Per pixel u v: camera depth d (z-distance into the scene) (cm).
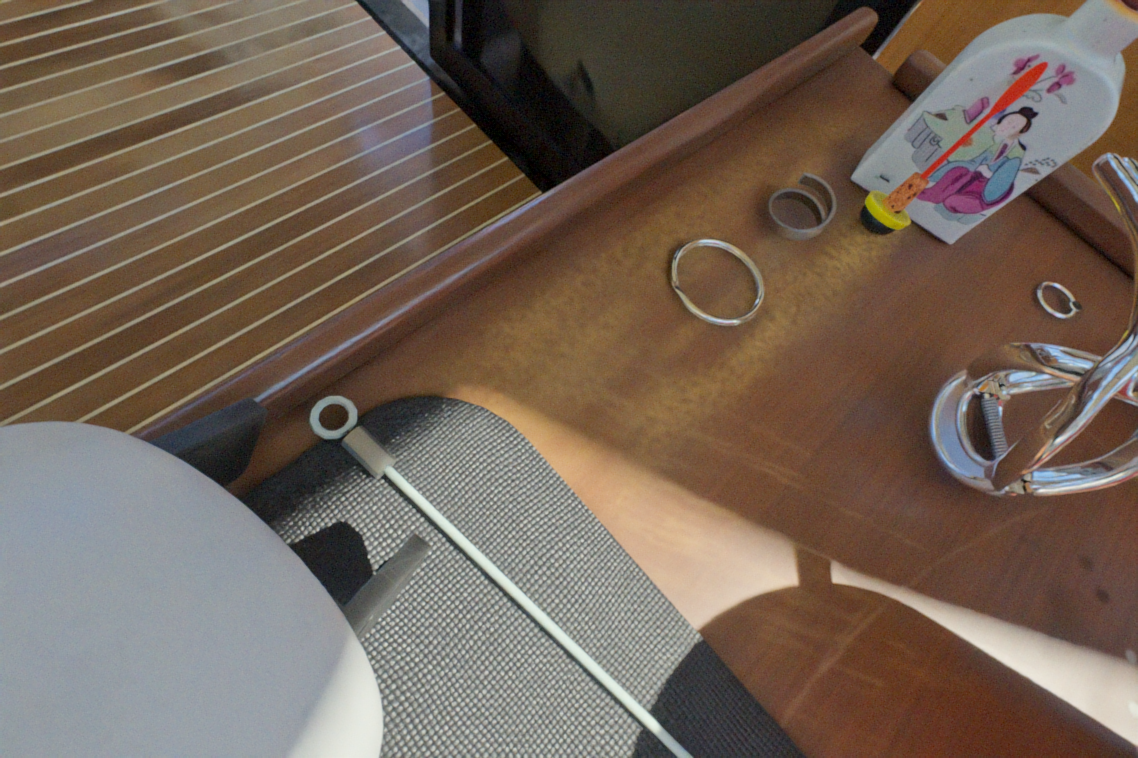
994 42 14.6
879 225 17.5
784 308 16.4
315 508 11.6
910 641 13.1
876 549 13.9
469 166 128.4
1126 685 13.7
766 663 12.3
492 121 134.6
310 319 105.9
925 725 12.4
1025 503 15.3
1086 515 15.5
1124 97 51.0
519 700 10.9
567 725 10.9
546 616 11.3
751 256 17.0
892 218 17.1
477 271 13.5
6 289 97.5
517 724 10.7
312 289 108.5
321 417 12.6
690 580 12.7
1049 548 14.9
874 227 17.6
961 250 19.0
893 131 17.5
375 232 116.4
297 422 12.4
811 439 14.8
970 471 14.2
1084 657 13.8
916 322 17.2
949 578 13.9
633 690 11.3
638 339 15.0
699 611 12.4
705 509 13.4
